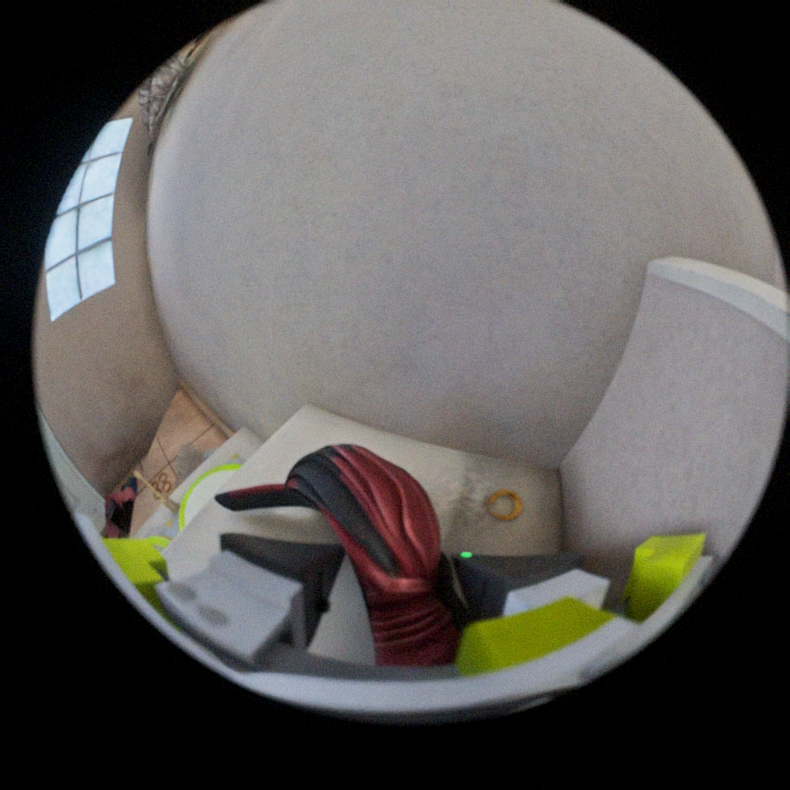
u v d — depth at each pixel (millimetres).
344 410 203
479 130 75
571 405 125
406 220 112
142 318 427
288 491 91
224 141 109
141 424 413
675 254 57
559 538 88
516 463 157
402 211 111
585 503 90
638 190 54
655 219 56
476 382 143
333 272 142
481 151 81
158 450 341
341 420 195
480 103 65
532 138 67
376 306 143
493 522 108
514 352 125
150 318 469
